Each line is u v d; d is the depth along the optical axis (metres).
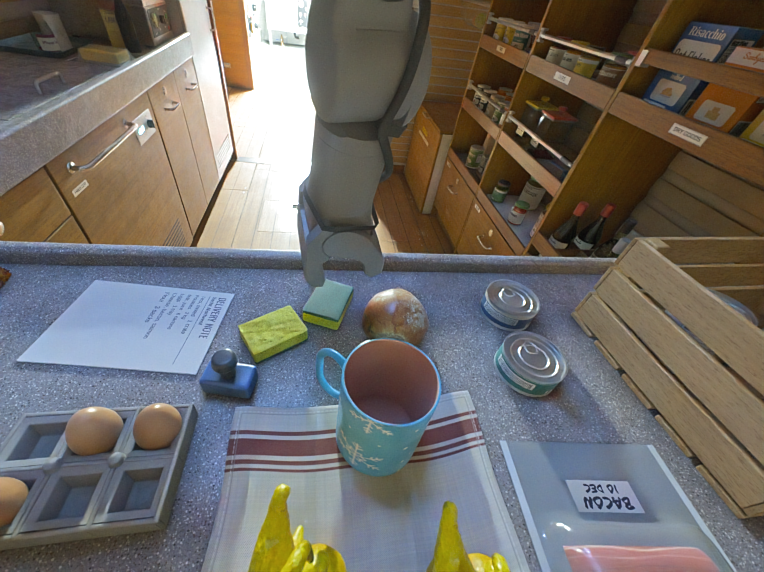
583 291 0.643
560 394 0.468
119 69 1.211
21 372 0.405
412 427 0.285
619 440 0.429
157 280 0.536
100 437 0.325
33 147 0.837
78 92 1.001
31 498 0.299
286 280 0.570
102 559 0.295
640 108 0.945
